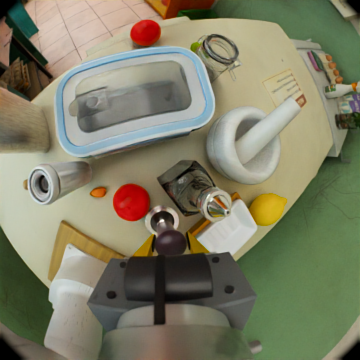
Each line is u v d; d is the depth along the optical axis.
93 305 0.057
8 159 0.165
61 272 0.162
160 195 0.258
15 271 0.270
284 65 0.302
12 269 0.260
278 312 0.233
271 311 0.249
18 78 0.348
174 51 0.156
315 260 0.287
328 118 0.419
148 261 0.083
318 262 0.273
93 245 0.226
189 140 0.259
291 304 0.229
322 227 0.354
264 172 0.208
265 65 0.284
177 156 0.257
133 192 0.204
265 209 0.253
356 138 0.472
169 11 0.788
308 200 0.497
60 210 0.213
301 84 0.328
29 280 0.319
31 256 0.195
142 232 0.257
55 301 0.142
